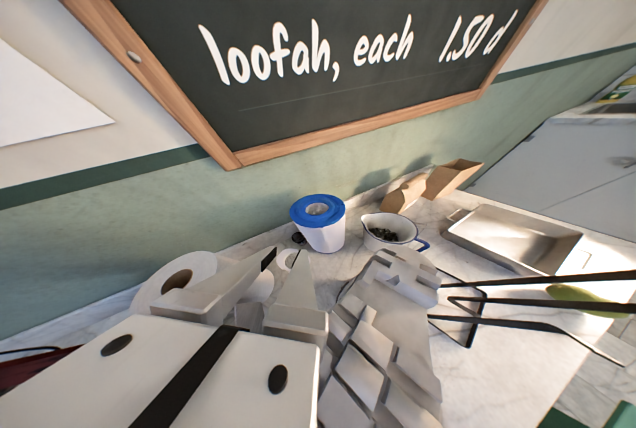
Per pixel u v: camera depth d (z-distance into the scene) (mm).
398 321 124
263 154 218
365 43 177
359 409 77
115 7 99
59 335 334
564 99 708
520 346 226
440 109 322
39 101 117
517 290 281
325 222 242
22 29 97
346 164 349
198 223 285
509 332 239
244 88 159
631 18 424
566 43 375
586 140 778
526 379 202
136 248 265
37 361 179
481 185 1277
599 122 712
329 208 270
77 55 111
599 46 465
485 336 240
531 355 217
